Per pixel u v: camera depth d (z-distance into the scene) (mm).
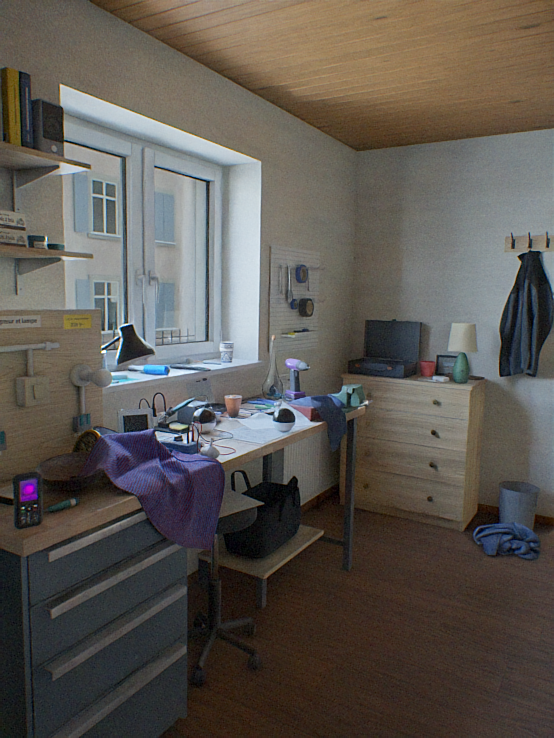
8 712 1439
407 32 2291
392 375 3793
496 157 3707
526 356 3579
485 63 2576
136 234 2708
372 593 2844
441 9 2106
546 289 3622
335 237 3986
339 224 4023
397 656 2348
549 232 3593
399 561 3195
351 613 2660
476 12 2120
